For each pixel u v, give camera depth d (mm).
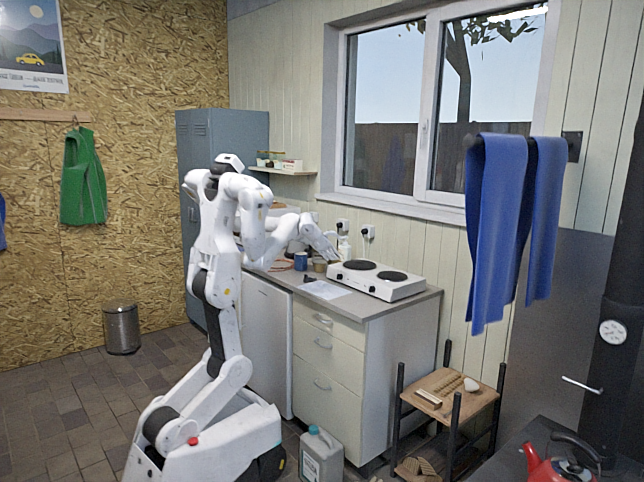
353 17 2449
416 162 2357
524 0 1793
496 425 2031
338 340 1989
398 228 2360
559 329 1738
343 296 2039
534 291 1616
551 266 1629
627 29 1458
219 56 3459
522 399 1904
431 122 2228
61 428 2375
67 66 2809
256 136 3129
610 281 1221
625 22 1460
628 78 1475
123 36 2985
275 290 2323
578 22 1569
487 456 2090
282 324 2316
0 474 2048
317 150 2800
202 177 1803
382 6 2234
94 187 2929
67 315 3109
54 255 2978
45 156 2830
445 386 2030
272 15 2971
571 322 1699
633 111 1477
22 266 2868
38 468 2090
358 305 1934
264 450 1904
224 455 1775
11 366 2942
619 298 1198
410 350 2096
